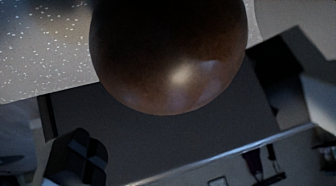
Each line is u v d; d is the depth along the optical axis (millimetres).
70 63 167
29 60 146
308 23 99
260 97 338
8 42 122
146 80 79
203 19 71
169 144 302
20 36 121
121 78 82
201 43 73
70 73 182
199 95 85
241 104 331
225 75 84
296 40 58
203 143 312
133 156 291
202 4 71
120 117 295
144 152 294
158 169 296
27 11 106
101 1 84
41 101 284
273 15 113
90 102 292
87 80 205
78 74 188
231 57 80
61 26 125
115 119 293
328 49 95
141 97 85
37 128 2975
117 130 292
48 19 116
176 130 306
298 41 57
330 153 3227
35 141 2928
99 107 292
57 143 82
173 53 73
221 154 316
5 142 3674
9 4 98
